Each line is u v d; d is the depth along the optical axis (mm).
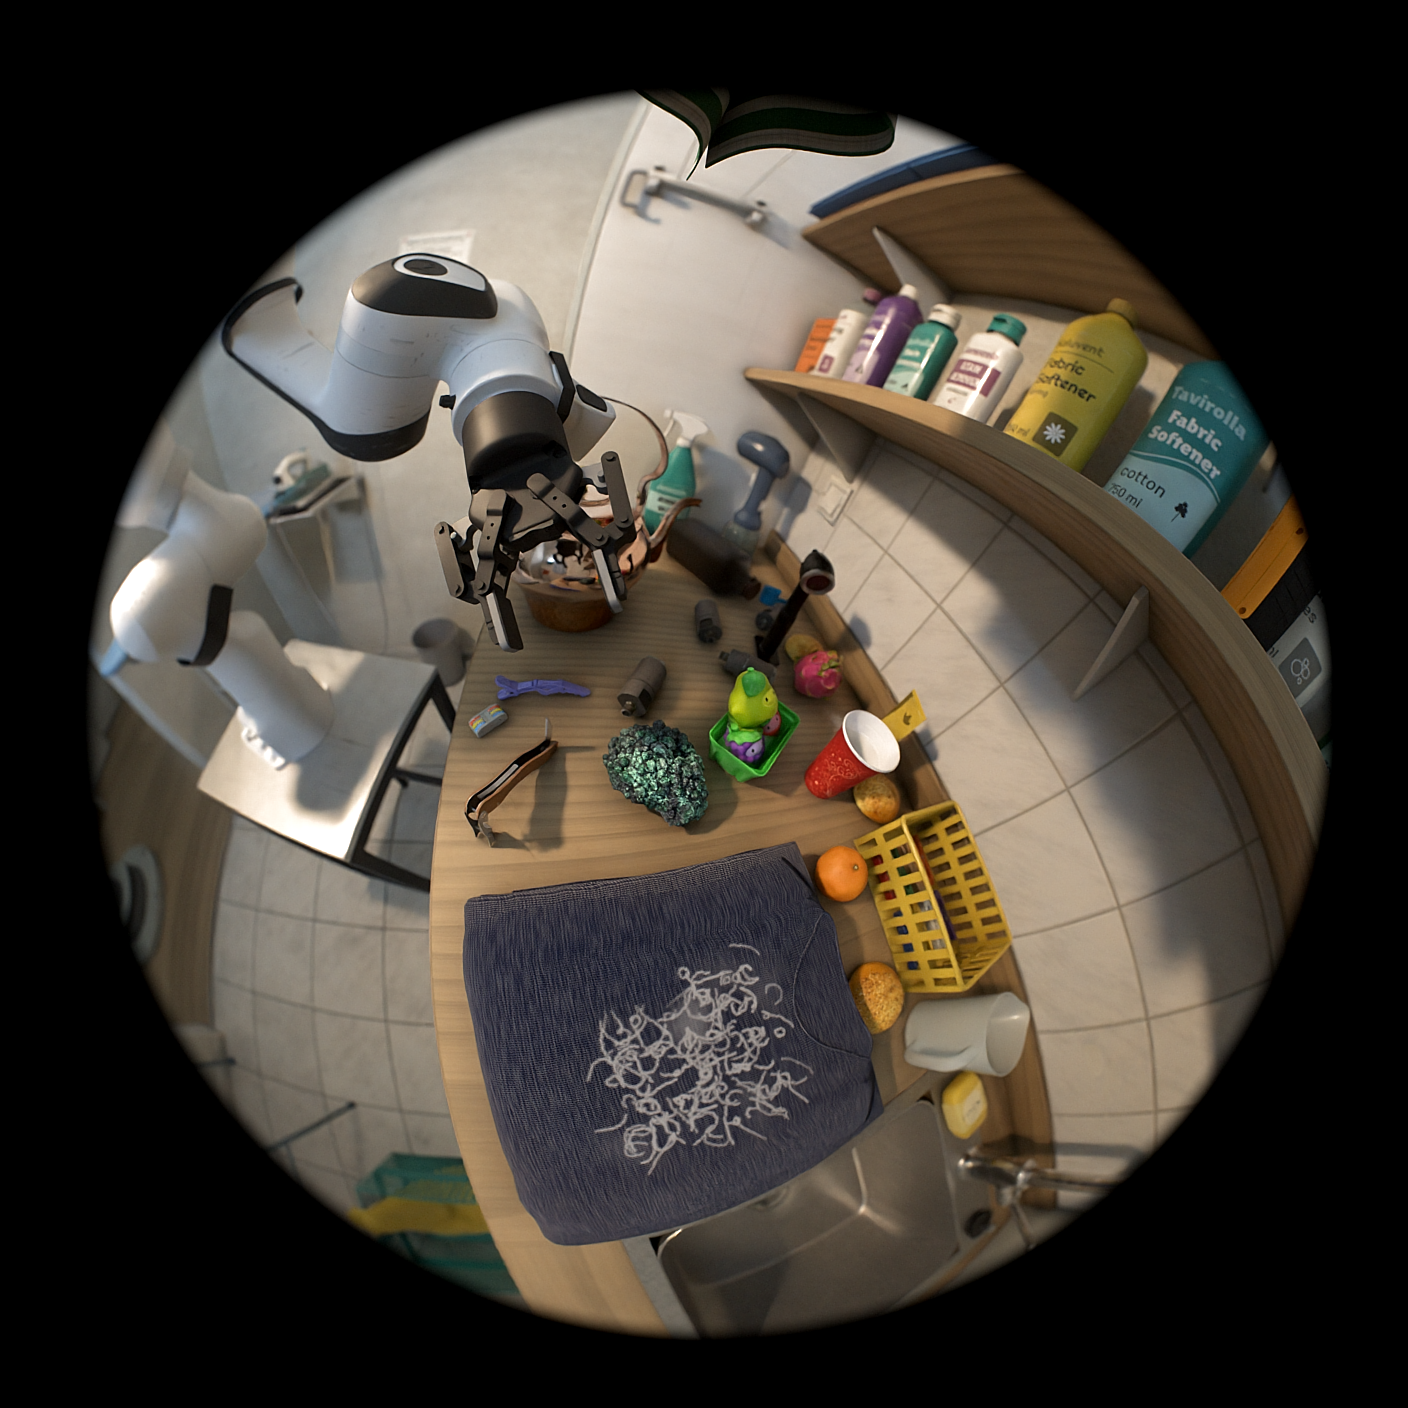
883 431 369
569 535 314
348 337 63
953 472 334
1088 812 223
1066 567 238
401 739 435
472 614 1201
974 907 312
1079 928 204
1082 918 204
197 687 360
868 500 511
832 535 610
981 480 251
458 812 258
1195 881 97
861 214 137
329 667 420
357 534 745
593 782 324
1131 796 180
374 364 90
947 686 405
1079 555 187
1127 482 105
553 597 353
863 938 304
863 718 364
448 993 169
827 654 433
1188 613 62
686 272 297
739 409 540
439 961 181
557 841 278
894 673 494
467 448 147
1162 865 136
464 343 119
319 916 565
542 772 312
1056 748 265
